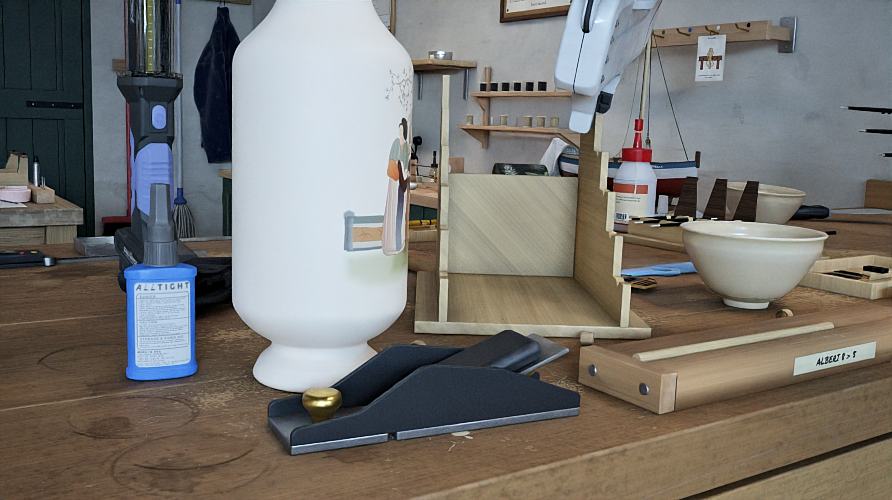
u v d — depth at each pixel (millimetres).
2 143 4130
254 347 559
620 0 632
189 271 482
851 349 552
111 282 750
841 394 512
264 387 477
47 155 4249
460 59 3108
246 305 462
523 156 2838
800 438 494
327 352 475
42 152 4234
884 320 617
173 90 753
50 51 4191
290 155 437
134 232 777
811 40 1957
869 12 1841
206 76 4591
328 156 437
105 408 434
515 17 2814
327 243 444
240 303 466
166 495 339
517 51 2836
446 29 3172
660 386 454
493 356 435
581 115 715
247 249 457
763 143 2076
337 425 390
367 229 452
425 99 3314
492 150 2976
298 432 382
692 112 2250
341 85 434
